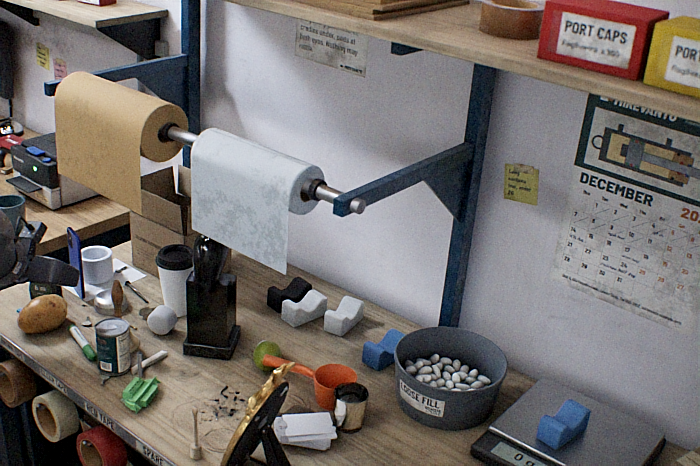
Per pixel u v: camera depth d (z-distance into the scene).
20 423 2.284
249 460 1.478
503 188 1.674
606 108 1.480
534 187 1.627
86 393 1.613
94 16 2.037
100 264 1.971
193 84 2.119
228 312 1.717
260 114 2.059
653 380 1.585
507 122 1.622
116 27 2.094
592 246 1.583
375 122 1.834
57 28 2.523
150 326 1.806
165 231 1.954
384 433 1.572
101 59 2.421
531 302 1.715
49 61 2.608
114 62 2.384
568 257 1.625
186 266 1.820
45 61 2.622
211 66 2.121
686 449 1.582
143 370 1.696
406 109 1.769
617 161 1.497
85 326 1.824
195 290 1.687
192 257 1.663
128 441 1.538
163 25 2.194
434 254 1.842
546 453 1.478
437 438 1.568
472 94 1.583
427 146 1.764
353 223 1.971
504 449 1.498
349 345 1.833
